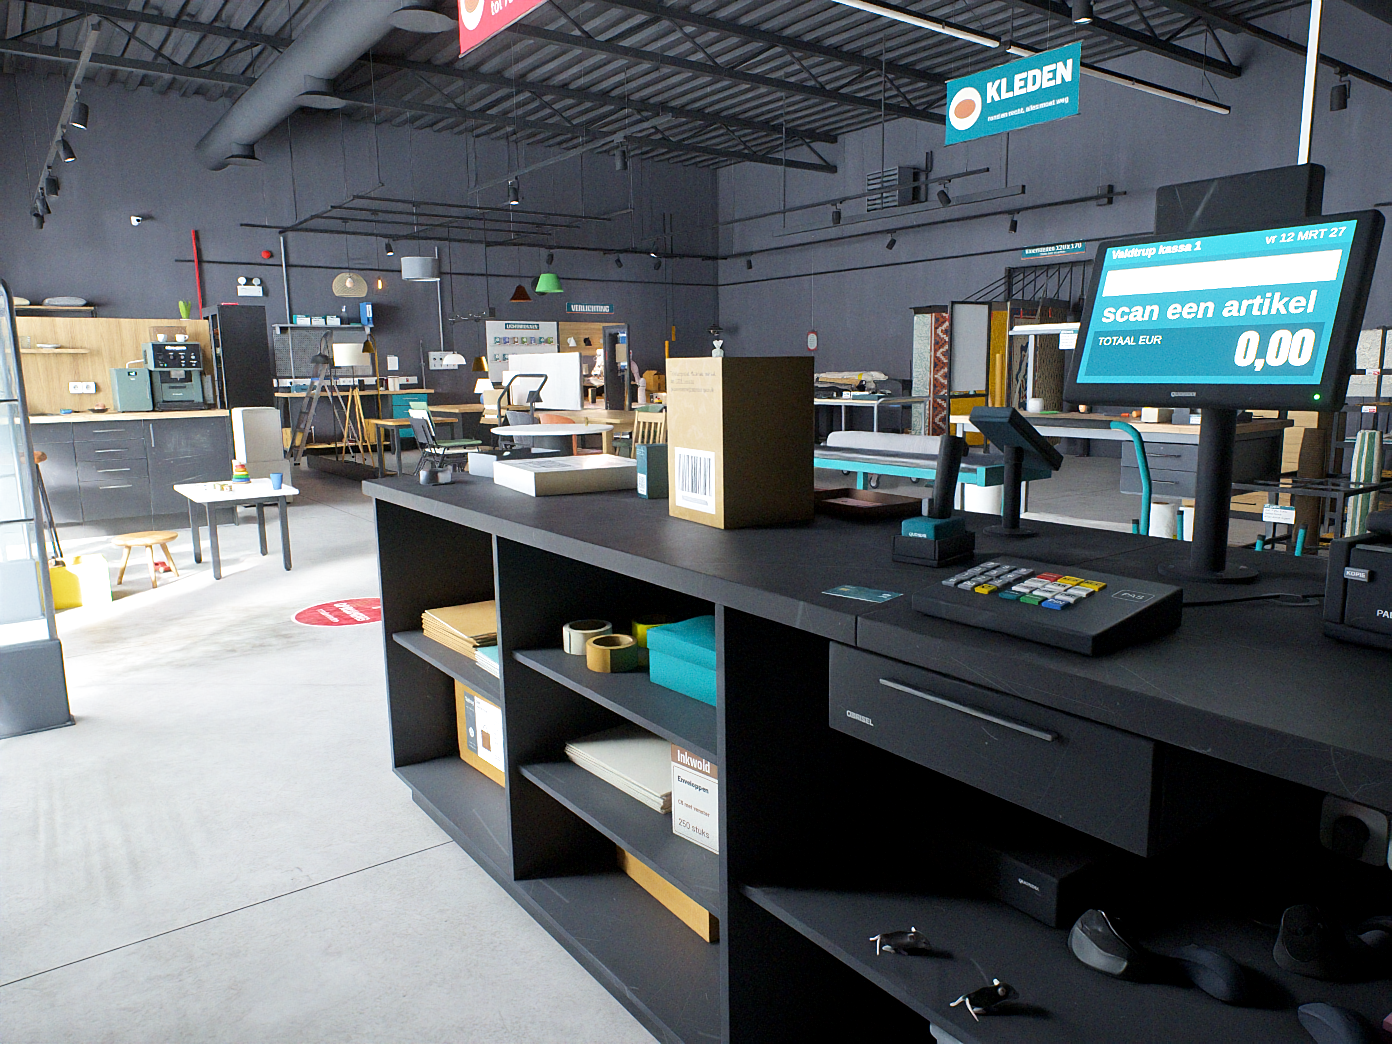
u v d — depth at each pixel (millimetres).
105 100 11694
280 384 13213
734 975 1449
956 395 9046
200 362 7360
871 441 4582
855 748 1550
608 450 8311
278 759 3024
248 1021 1811
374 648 4207
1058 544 1511
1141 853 862
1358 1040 1034
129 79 11417
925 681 1044
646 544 1563
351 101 10526
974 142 12824
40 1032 1791
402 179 13916
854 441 4669
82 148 11615
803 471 1766
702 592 1347
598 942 1840
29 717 3277
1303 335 1100
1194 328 1200
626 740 2045
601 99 12310
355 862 2385
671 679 1727
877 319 14538
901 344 14216
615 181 15997
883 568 1355
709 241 17286
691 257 16332
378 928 2103
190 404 7342
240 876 2329
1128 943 1183
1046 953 1242
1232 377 1152
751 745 1412
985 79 7546
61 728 3319
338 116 13295
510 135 14693
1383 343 6745
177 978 1942
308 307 13364
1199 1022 1110
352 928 2105
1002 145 12490
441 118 13637
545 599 2026
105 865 2392
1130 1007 1137
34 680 3272
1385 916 1249
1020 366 11457
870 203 13701
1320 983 1177
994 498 6196
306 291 13323
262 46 10301
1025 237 12368
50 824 2614
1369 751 708
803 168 14509
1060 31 10244
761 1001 1491
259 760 3019
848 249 14855
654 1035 1746
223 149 10952
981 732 991
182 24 9490
